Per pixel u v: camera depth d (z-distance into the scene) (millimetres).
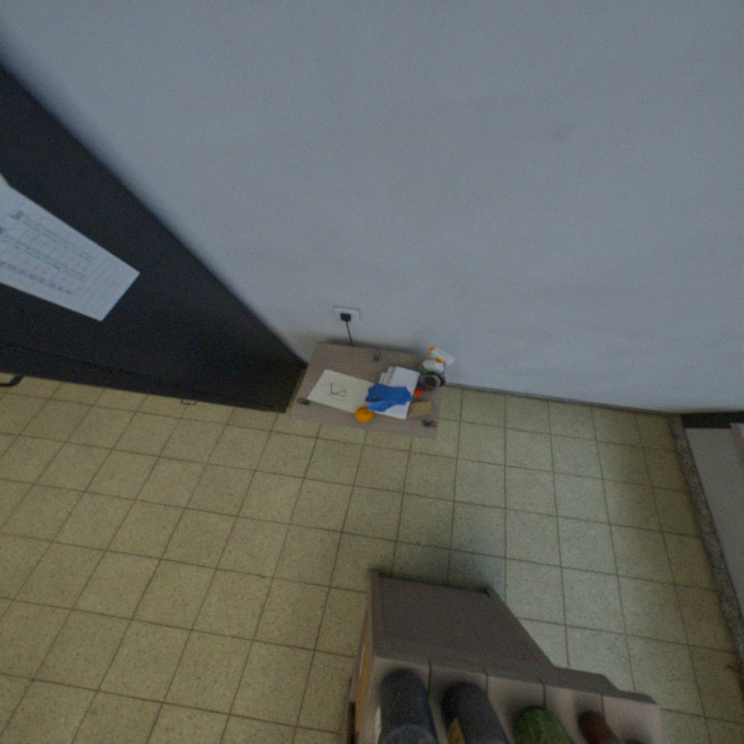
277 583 1238
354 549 1308
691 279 482
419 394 911
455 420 1618
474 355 1076
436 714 584
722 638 1205
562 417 1650
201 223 520
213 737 1023
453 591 1197
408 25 230
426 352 1126
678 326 644
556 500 1438
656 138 283
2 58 296
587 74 243
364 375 967
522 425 1618
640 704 602
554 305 630
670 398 1299
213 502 1378
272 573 1254
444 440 1561
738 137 273
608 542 1358
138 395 1620
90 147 390
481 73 253
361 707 880
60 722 1026
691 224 376
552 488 1464
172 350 612
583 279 524
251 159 373
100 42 270
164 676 1091
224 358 822
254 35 249
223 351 808
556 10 211
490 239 456
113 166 417
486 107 278
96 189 396
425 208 412
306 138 334
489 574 1281
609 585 1278
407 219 438
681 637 1201
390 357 1004
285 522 1349
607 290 547
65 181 360
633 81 244
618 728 584
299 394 926
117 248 444
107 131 362
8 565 1234
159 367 587
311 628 1172
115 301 459
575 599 1250
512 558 1313
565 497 1446
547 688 608
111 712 1042
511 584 1267
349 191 401
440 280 596
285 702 1070
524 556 1319
